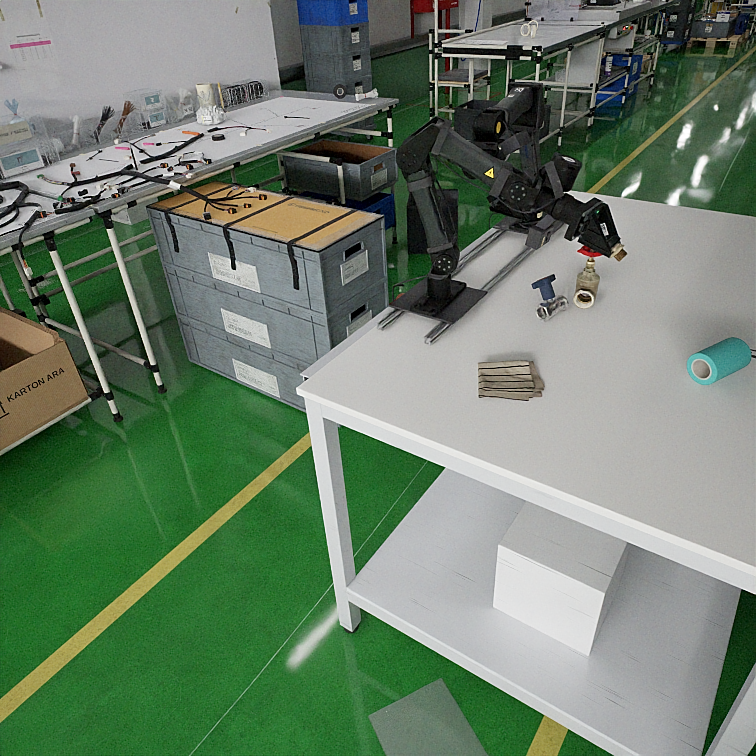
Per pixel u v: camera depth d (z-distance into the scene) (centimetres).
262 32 408.4
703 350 125.8
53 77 309.3
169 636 187.1
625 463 109.4
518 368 133.1
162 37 351.2
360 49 598.4
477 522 187.1
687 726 136.1
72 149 316.3
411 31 765.9
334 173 367.7
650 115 685.0
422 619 161.2
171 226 262.7
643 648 151.5
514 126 169.6
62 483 245.2
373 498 229.7
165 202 268.9
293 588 198.9
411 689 169.9
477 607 163.2
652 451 111.5
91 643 186.5
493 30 609.2
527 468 109.6
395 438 124.5
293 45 635.5
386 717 164.0
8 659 183.6
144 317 356.5
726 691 165.0
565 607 146.0
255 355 275.3
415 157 134.9
